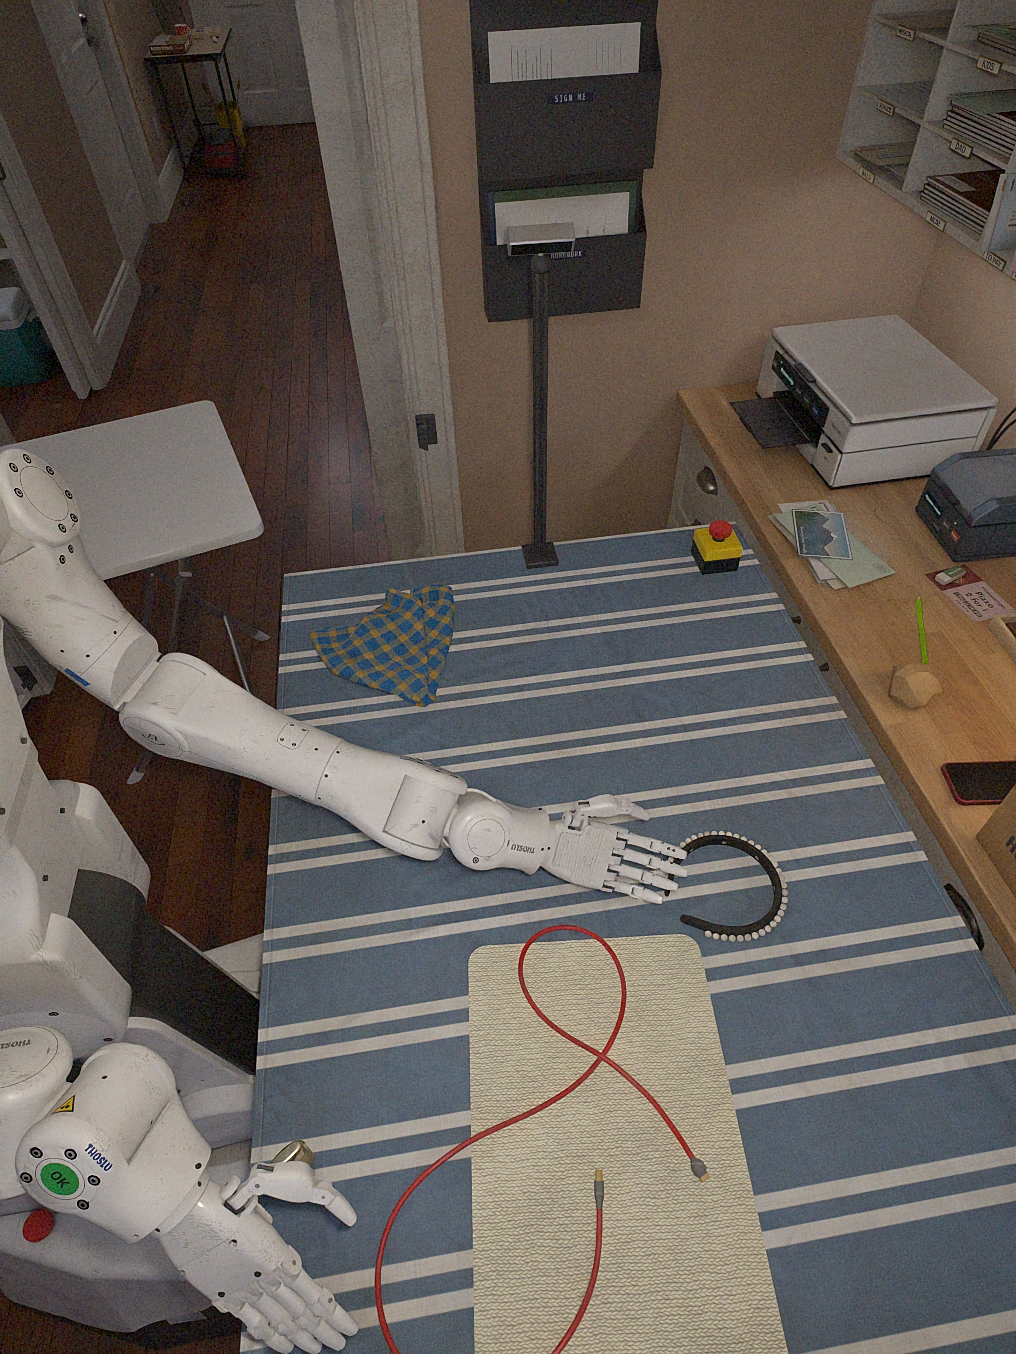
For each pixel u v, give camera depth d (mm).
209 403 2042
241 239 4894
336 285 4388
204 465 1850
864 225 1787
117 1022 840
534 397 1256
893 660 1370
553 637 1356
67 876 789
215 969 1096
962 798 1169
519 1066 895
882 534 1600
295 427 3396
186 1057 1017
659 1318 744
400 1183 826
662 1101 867
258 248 4786
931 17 1423
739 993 947
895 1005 933
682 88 1542
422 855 875
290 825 1119
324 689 1290
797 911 1014
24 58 3309
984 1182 813
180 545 1651
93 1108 580
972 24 1300
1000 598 1466
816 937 990
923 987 946
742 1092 875
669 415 2059
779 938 991
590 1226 793
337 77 1638
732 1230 788
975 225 1332
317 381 3662
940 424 1622
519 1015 932
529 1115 857
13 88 3164
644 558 1489
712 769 1164
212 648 2514
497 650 1339
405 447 2282
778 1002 939
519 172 1545
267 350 3884
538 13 1421
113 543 1661
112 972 834
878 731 1290
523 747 1200
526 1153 837
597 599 1417
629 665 1308
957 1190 809
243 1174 1213
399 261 1675
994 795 1171
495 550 1517
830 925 1000
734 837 1069
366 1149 847
